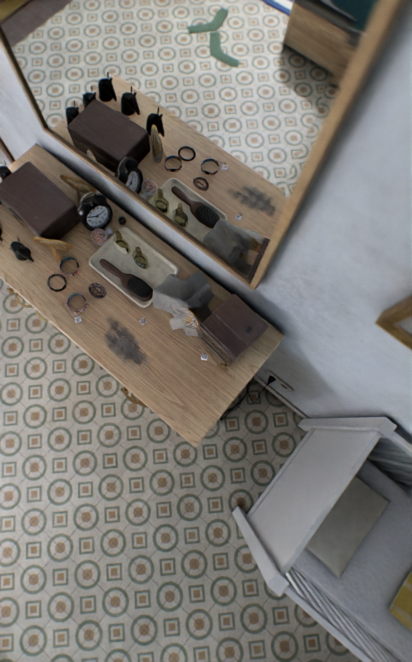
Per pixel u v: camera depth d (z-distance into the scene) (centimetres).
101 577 186.4
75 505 194.8
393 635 146.5
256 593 185.4
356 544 150.0
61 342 216.9
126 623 181.4
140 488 197.4
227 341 107.2
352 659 178.5
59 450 201.7
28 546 189.6
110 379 211.8
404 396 102.6
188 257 132.0
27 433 203.8
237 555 189.7
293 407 201.9
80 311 123.8
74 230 132.2
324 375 132.8
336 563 148.5
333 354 113.0
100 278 127.7
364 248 66.8
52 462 200.1
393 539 155.3
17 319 220.1
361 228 63.4
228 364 112.5
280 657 178.5
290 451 203.0
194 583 186.3
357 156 52.8
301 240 78.0
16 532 191.2
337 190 60.4
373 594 150.2
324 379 136.1
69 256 129.7
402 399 105.0
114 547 190.0
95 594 184.5
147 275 128.0
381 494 159.9
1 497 195.3
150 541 190.9
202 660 177.8
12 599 183.4
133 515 194.0
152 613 182.7
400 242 59.9
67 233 131.9
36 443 202.5
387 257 64.6
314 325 106.0
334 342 105.9
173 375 119.6
